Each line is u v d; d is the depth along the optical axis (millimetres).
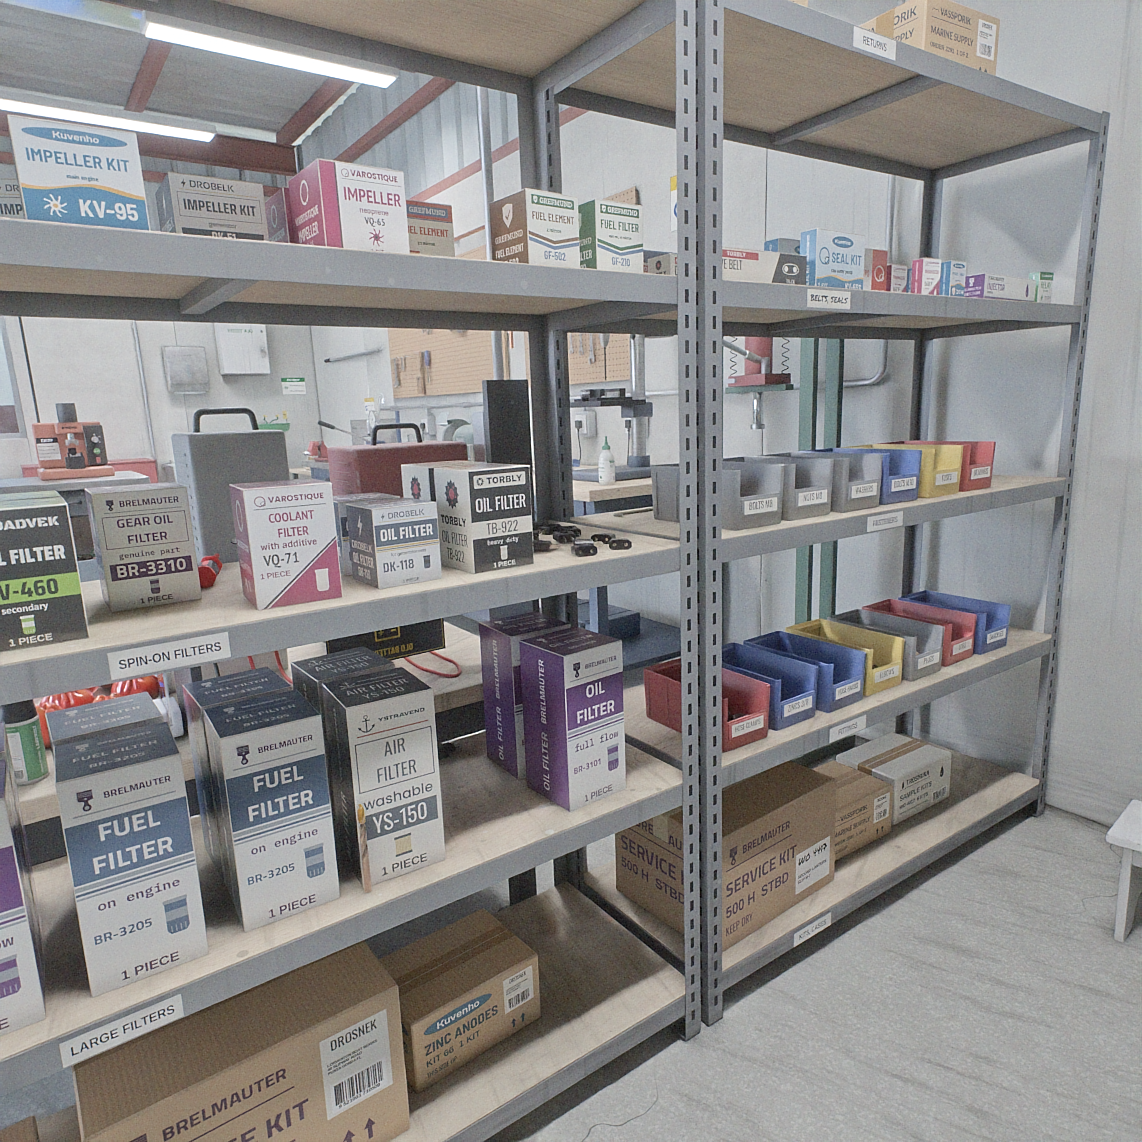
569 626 1441
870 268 1697
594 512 2787
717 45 1202
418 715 1128
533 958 1411
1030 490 1956
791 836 1684
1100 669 2136
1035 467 2193
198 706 1109
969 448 1845
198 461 1332
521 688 1405
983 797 2163
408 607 1047
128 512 996
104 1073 1051
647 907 1726
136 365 6190
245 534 981
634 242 1242
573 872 1826
